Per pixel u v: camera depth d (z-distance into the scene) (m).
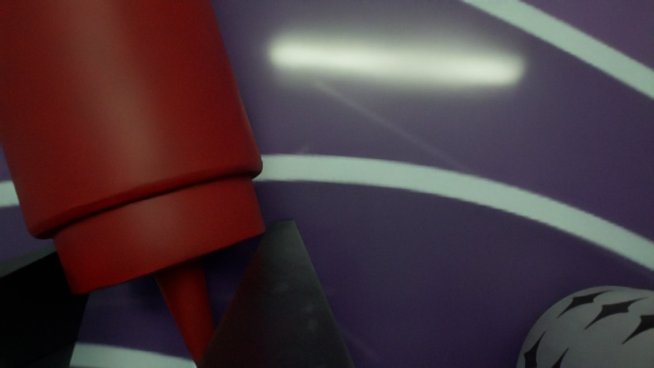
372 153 0.138
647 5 0.136
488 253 0.137
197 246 0.092
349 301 0.138
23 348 0.096
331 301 0.138
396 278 0.137
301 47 0.139
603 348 0.098
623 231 0.136
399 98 0.138
